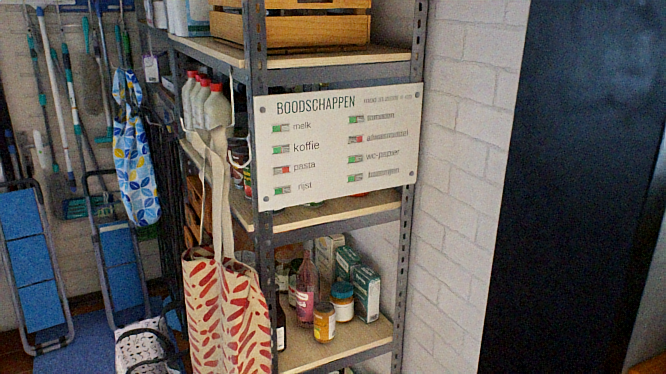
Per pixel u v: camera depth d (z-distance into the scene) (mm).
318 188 1216
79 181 2886
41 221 2672
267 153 1125
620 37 531
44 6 2505
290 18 1139
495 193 1107
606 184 571
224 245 1274
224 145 1202
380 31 1413
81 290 3100
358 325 1576
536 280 687
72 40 2641
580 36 572
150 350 2367
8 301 2806
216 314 1318
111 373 2533
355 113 1193
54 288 2693
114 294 2789
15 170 2636
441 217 1295
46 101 2646
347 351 1465
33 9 2527
